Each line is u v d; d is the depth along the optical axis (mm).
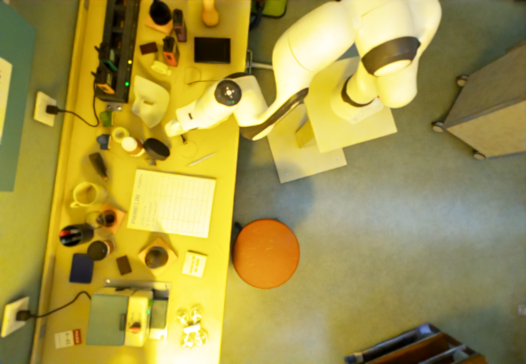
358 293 1929
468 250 2019
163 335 1080
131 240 1099
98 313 960
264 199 1917
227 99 750
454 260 2005
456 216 2029
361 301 1927
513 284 2031
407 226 1992
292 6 2031
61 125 1061
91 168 1104
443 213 2022
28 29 720
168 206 1106
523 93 1430
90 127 1114
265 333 1857
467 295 1996
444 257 2000
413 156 2032
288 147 1943
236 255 1428
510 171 2091
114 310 965
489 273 2021
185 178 1119
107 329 959
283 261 1444
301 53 611
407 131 2041
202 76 1167
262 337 1854
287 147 1943
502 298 2017
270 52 1992
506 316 2010
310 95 1216
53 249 1050
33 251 968
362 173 1989
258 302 1867
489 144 1861
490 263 2027
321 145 1205
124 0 1138
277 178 1935
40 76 930
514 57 1665
